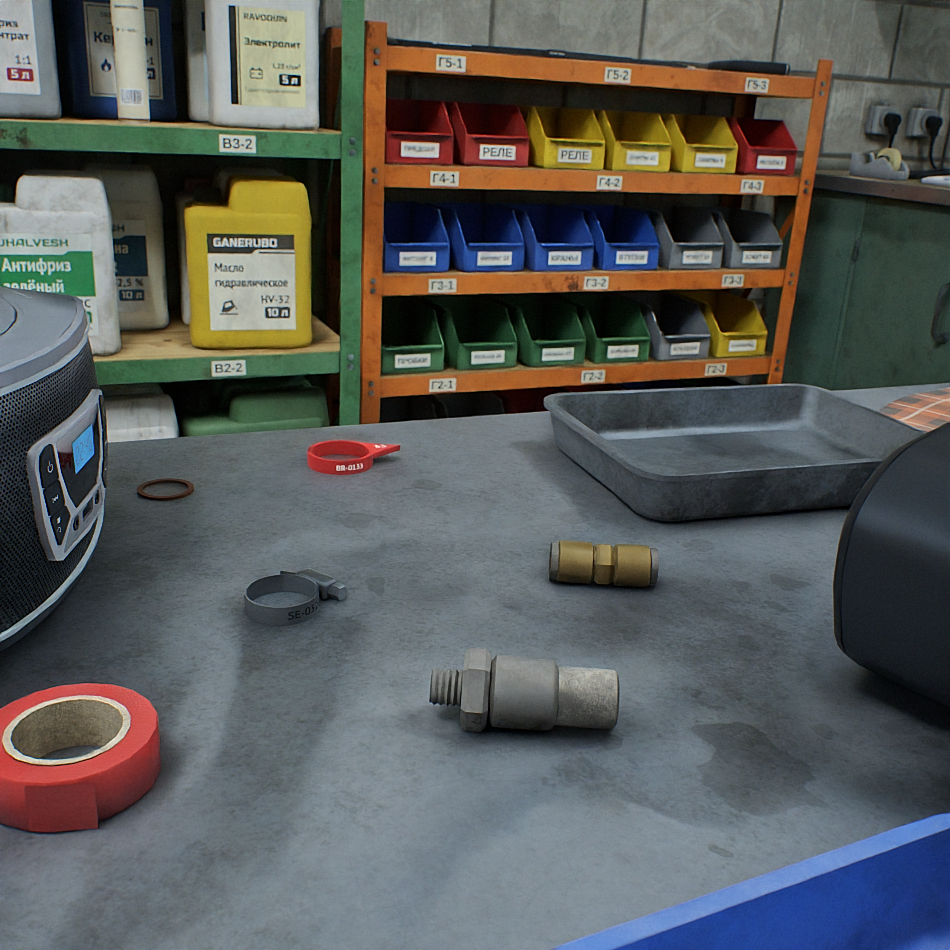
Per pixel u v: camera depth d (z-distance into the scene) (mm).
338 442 659
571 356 2342
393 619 455
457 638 442
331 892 297
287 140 1777
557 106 2422
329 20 2159
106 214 1738
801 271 2693
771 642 453
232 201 1821
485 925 288
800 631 464
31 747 344
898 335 2404
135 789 327
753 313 2577
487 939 283
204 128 1723
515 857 315
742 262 2429
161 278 2005
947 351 2276
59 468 416
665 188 2269
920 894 278
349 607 463
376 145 1985
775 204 2759
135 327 2014
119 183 1917
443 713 387
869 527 366
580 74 2099
